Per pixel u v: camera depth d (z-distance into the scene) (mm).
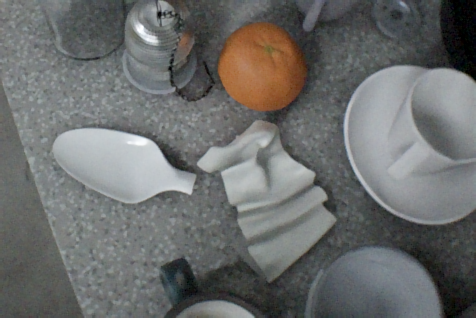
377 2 400
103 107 376
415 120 340
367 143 341
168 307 303
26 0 431
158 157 345
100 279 315
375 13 395
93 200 341
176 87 368
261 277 308
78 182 348
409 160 282
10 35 414
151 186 336
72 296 1131
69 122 372
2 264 1175
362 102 350
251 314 238
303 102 369
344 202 329
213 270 313
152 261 319
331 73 379
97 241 327
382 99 355
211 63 390
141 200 330
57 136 367
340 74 378
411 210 308
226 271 312
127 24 341
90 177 344
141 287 311
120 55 398
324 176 339
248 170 332
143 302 306
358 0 359
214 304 252
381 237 315
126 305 306
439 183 323
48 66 397
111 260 320
